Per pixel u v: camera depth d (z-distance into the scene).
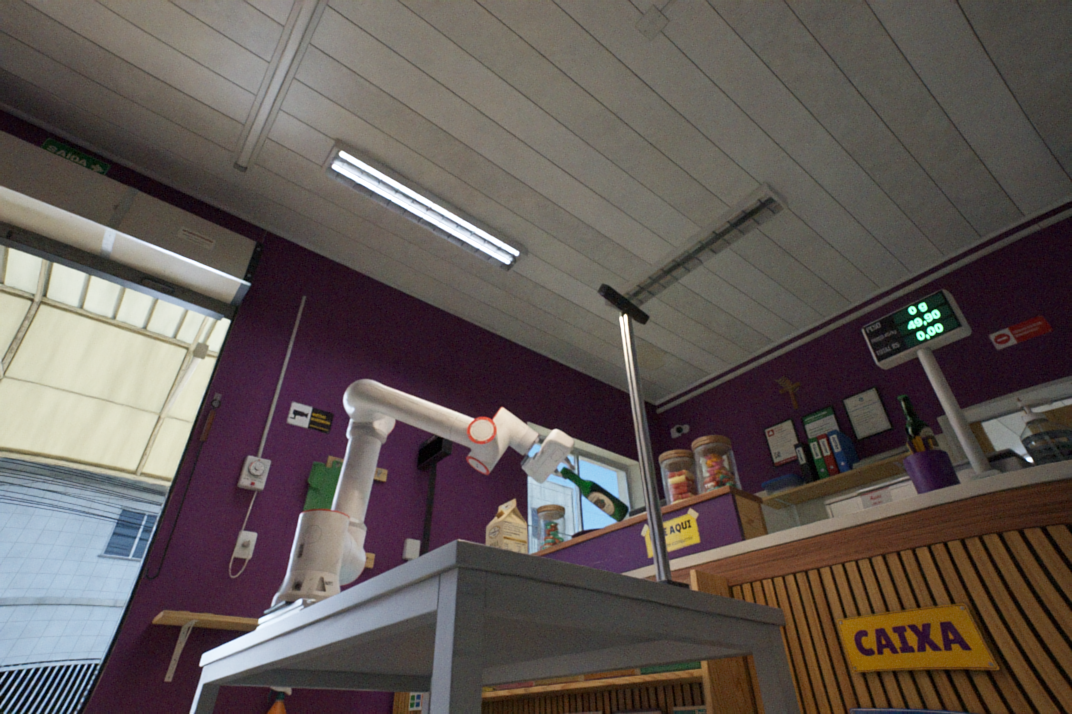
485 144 2.950
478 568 0.740
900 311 1.488
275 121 2.838
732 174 3.130
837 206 3.330
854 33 2.520
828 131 2.923
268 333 3.103
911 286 3.781
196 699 1.526
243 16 2.430
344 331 3.418
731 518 1.506
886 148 3.007
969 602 1.071
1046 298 3.214
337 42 2.521
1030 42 2.615
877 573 1.200
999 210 3.378
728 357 4.632
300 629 1.096
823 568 1.288
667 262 3.593
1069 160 3.124
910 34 2.534
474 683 0.674
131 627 2.197
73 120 2.839
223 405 2.781
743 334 4.369
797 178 3.160
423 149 2.972
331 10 2.411
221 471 2.642
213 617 2.203
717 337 4.398
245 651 1.329
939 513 1.149
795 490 3.684
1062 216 3.296
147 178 3.069
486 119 2.834
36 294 3.685
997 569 1.062
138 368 4.073
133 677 2.142
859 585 1.219
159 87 2.689
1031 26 2.564
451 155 3.003
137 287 2.804
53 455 3.908
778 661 1.062
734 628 1.024
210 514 2.534
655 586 0.929
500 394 4.013
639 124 2.869
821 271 3.791
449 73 2.642
